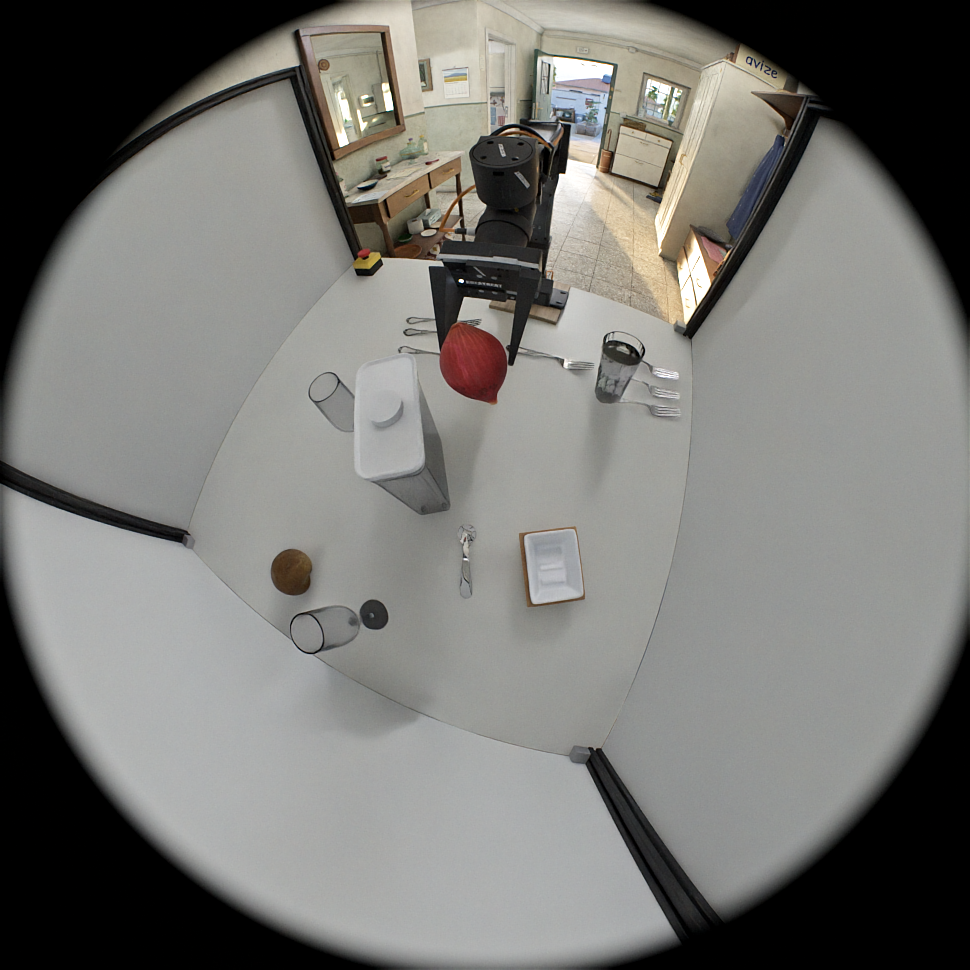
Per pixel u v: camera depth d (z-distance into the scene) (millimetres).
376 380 338
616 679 439
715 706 224
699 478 497
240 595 483
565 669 450
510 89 1408
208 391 504
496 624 479
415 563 512
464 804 218
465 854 132
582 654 458
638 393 611
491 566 509
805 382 234
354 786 188
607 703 424
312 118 264
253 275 479
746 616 254
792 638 169
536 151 163
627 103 1560
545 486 550
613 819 204
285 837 76
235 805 77
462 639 471
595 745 396
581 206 2250
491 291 279
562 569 483
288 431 598
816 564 174
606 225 2105
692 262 1477
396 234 1580
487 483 554
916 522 61
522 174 170
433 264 766
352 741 270
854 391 147
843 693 78
